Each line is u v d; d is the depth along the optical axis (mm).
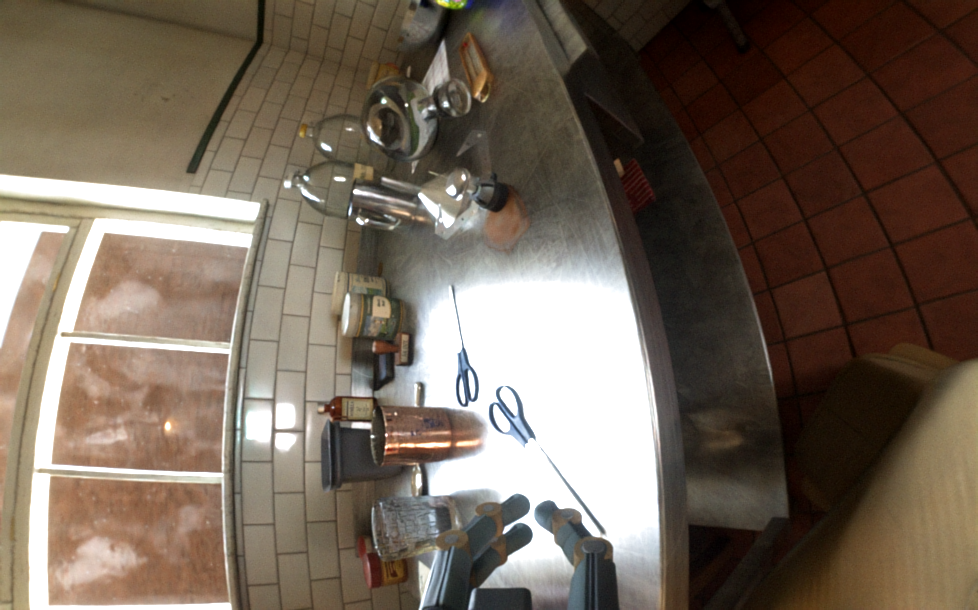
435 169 555
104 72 582
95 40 568
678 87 865
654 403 186
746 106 670
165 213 735
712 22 700
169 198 684
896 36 319
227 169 755
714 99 757
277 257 789
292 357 758
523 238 311
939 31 256
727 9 532
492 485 330
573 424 241
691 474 697
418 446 393
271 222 799
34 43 464
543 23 318
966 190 281
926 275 357
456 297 436
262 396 702
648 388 186
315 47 964
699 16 734
